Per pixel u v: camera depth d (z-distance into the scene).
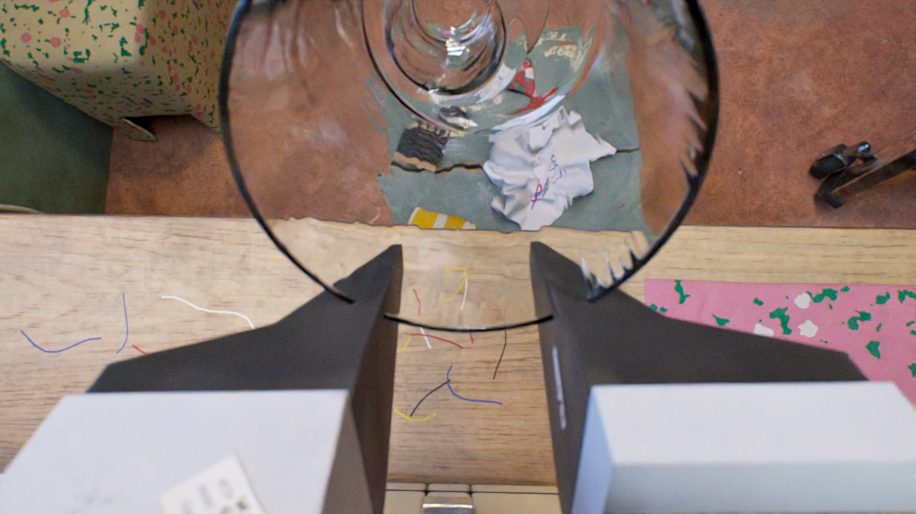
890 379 0.329
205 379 0.074
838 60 1.140
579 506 0.078
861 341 0.332
